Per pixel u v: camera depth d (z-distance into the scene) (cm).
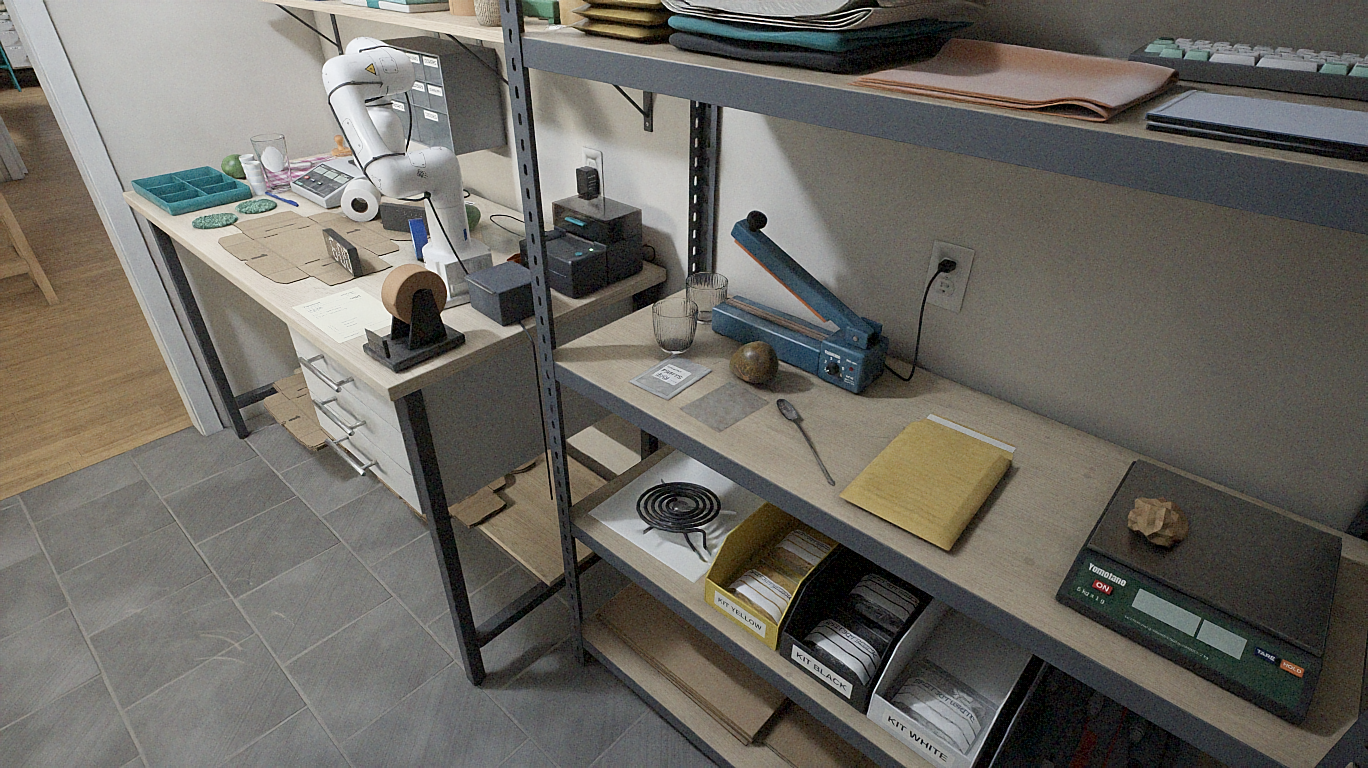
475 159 203.7
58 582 200.4
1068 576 85.1
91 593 197.0
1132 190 97.9
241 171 217.2
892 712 110.6
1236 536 87.8
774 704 154.4
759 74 77.9
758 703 154.5
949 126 66.2
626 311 169.0
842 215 130.1
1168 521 84.8
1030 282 112.1
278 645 183.9
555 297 152.9
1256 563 84.1
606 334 139.4
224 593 197.8
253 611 192.7
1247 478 102.5
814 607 129.3
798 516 102.1
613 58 91.0
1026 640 83.7
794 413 116.9
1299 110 60.3
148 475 238.9
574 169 175.9
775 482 103.0
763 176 138.5
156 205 197.1
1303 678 73.2
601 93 159.2
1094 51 94.5
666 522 146.3
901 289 128.0
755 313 134.8
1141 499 88.2
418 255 165.4
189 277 235.2
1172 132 57.3
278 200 203.1
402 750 160.9
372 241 177.4
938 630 129.4
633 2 94.2
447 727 165.7
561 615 193.0
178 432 259.2
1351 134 53.1
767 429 113.8
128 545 212.3
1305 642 74.8
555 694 173.1
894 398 121.8
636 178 162.5
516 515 200.3
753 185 141.0
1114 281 103.9
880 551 93.9
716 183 147.2
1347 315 87.8
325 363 148.7
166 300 231.6
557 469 146.4
